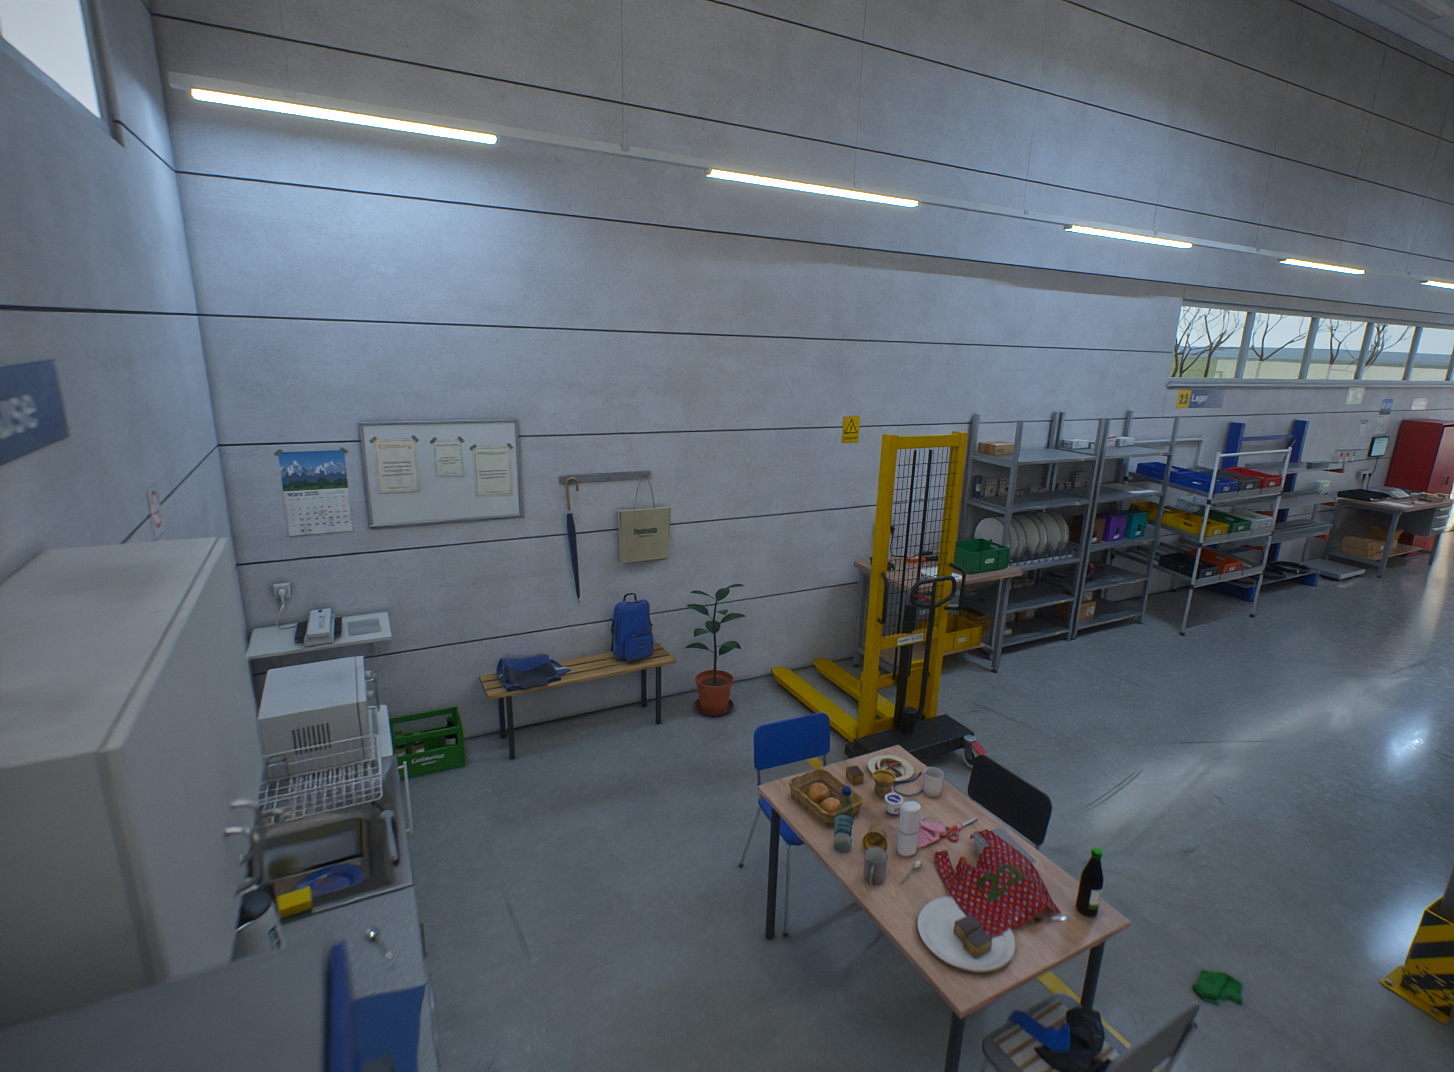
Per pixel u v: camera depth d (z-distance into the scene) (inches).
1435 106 328.36
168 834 39.85
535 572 183.13
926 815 115.17
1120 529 266.13
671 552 199.97
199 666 50.90
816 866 145.23
